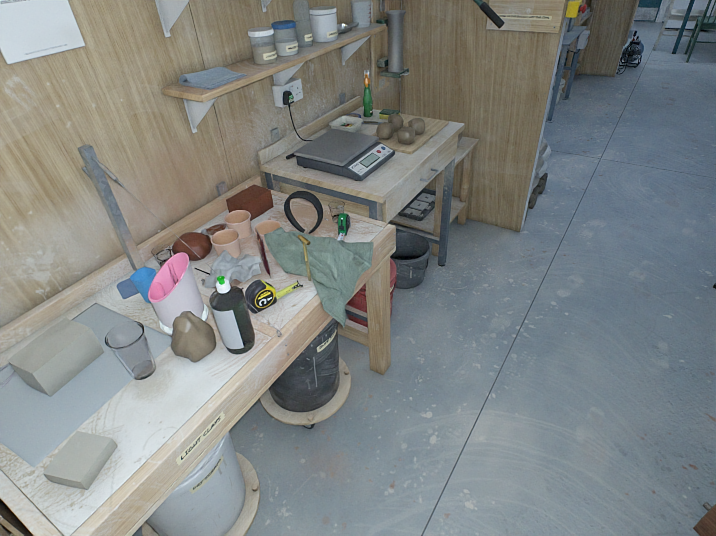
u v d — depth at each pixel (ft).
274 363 4.067
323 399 6.055
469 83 8.577
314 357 5.427
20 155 3.949
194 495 4.178
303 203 6.012
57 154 4.199
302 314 4.308
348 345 7.445
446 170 7.704
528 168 8.852
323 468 5.799
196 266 5.027
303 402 5.923
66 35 3.958
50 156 4.154
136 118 4.744
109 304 4.595
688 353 6.919
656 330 7.322
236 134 5.980
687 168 11.586
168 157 5.210
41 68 3.888
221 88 4.755
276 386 5.799
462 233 9.836
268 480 5.715
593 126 14.090
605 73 17.972
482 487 5.494
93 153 4.211
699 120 13.989
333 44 6.108
